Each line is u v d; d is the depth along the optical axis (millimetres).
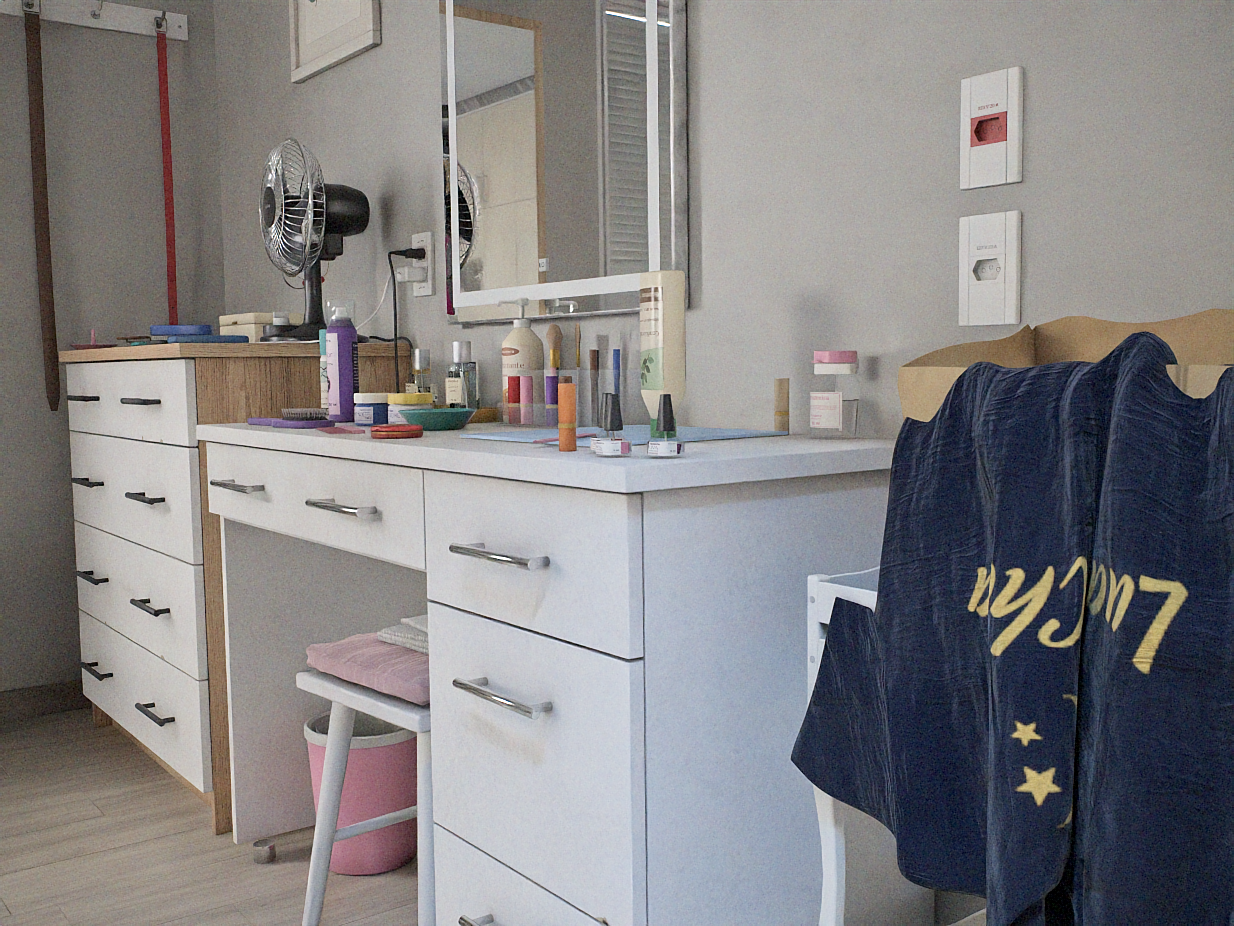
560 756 1236
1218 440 828
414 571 2285
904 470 1051
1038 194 1277
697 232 1712
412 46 2339
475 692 1299
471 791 1389
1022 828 865
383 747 2020
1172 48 1153
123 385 2463
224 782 2232
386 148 2451
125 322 3095
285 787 2154
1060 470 901
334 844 2045
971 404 994
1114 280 1215
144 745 2717
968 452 992
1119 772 836
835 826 1117
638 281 1775
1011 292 1300
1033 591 894
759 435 1500
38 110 2910
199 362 2160
